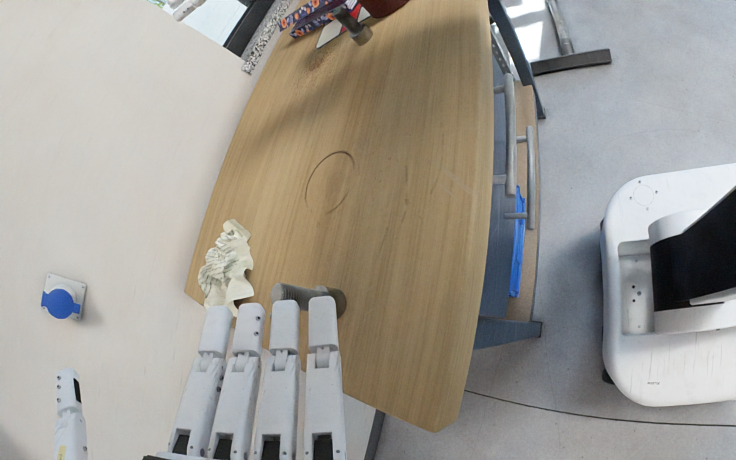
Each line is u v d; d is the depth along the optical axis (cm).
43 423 27.9
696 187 38.7
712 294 19.1
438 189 23.2
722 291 17.1
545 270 90.1
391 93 31.2
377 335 22.4
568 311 80.4
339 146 34.1
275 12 72.9
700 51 59.1
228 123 65.2
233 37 74.0
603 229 54.2
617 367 41.6
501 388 85.5
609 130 85.9
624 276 57.1
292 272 32.2
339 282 27.0
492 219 34.7
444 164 23.6
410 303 21.5
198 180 60.0
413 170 25.6
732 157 49.5
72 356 36.6
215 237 51.6
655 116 73.4
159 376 50.1
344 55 42.2
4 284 27.7
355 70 38.2
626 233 48.6
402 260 23.3
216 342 13.1
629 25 84.0
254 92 67.3
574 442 62.4
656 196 45.4
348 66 39.9
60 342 35.2
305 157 38.5
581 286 80.1
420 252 22.4
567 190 92.5
